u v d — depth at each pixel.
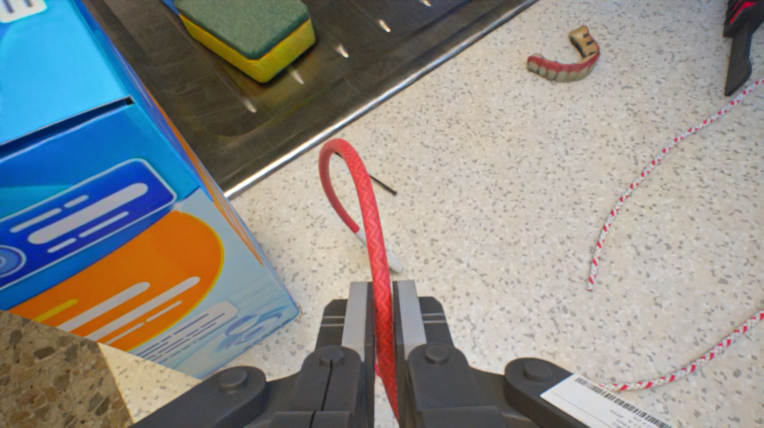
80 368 1.165
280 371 0.265
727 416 0.244
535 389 0.086
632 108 0.338
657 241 0.289
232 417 0.083
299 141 0.338
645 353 0.259
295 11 0.365
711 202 0.300
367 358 0.103
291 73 0.378
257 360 0.269
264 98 0.370
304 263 0.296
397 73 0.364
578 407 0.081
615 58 0.361
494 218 0.303
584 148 0.325
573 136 0.330
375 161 0.330
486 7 0.394
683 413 0.245
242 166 0.332
